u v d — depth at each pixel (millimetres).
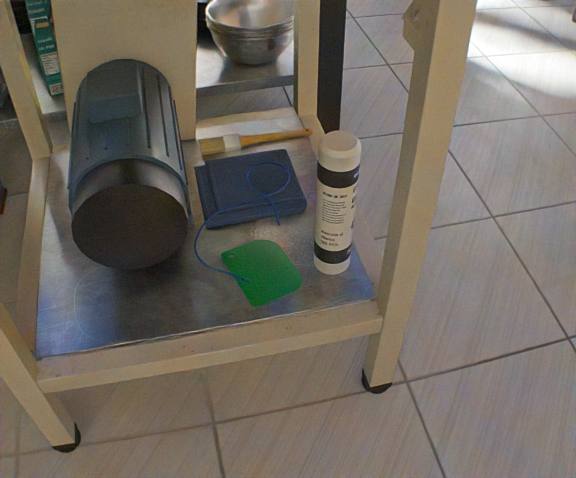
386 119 1551
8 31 916
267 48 1299
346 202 785
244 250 925
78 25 903
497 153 1452
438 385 1002
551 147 1472
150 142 816
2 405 972
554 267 1185
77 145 842
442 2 498
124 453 917
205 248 932
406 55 1798
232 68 1358
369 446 925
